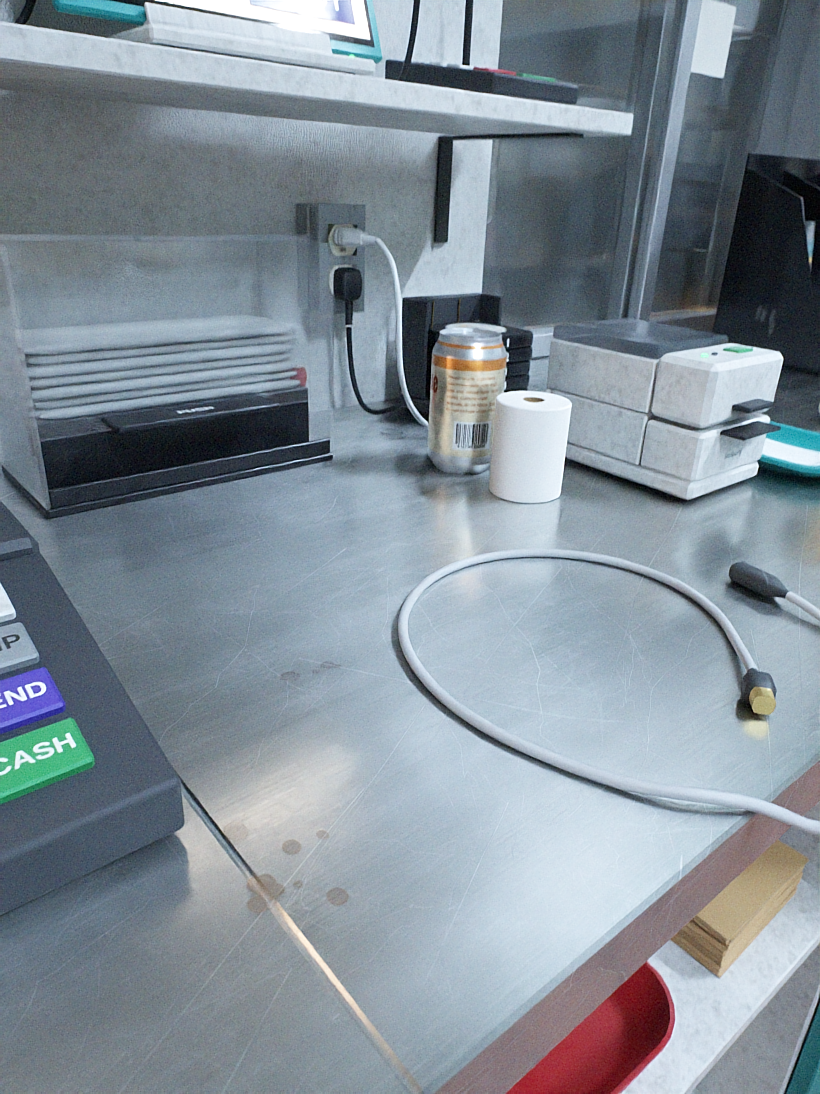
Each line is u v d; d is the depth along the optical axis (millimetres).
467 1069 236
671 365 638
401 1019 244
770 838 361
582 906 285
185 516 597
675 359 637
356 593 495
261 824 315
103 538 555
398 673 416
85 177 659
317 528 586
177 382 645
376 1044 238
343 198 818
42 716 304
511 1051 253
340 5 591
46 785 281
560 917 280
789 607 501
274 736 365
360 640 444
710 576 537
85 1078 225
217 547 549
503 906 283
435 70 694
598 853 308
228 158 729
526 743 358
